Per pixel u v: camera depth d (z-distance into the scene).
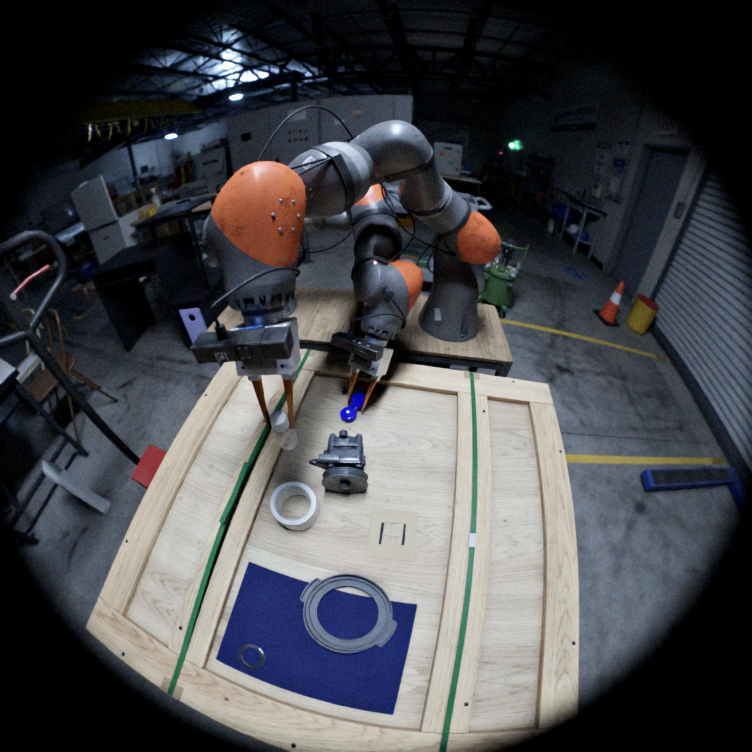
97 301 2.627
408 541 0.534
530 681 0.276
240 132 2.947
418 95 8.044
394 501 0.603
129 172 8.782
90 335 2.057
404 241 3.308
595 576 0.789
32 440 1.117
